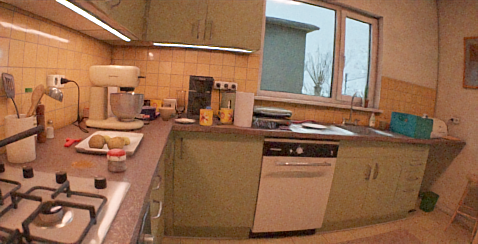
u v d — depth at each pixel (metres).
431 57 2.520
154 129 1.460
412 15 2.390
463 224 1.923
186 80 2.224
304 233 2.073
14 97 0.751
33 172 0.600
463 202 2.016
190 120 1.814
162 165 1.539
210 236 1.954
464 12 1.965
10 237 0.281
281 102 2.361
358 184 1.976
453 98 2.315
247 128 1.753
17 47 0.761
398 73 2.485
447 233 1.820
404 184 2.066
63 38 1.157
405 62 2.476
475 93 1.958
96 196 0.543
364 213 2.047
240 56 2.243
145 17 1.720
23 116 0.751
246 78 2.284
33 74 0.918
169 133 1.442
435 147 2.608
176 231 1.912
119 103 1.340
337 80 2.507
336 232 2.091
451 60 2.309
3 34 0.652
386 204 2.072
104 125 1.324
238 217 1.880
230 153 1.784
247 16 1.875
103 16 1.016
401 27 2.396
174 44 1.908
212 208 1.841
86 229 0.402
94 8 0.871
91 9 0.882
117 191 0.616
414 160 2.036
